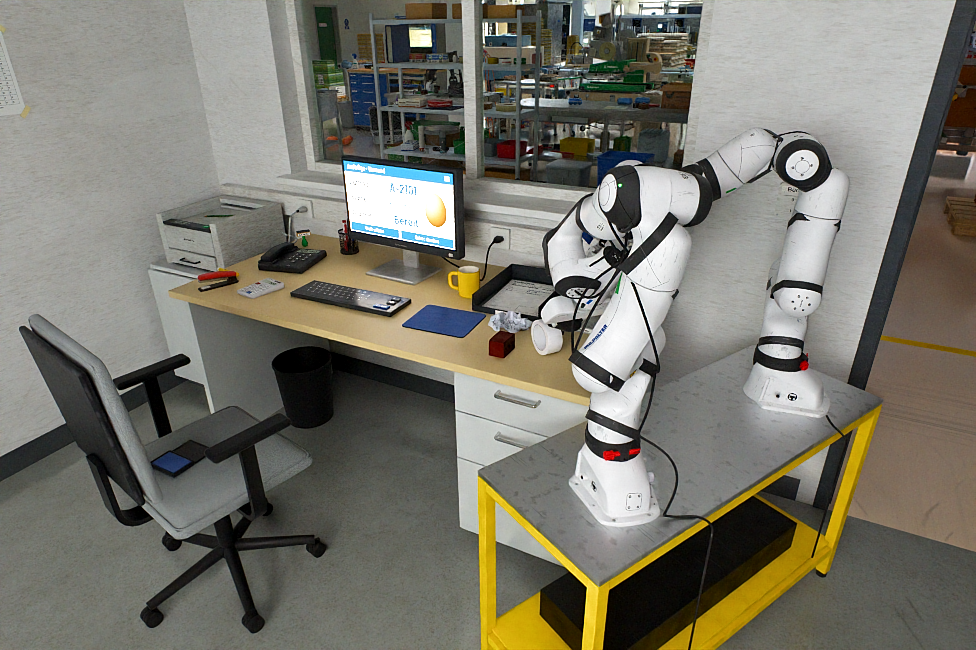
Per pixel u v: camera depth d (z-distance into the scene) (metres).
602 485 1.347
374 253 2.737
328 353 2.861
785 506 2.356
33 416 2.598
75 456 2.673
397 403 3.019
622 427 1.331
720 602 1.789
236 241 2.733
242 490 1.784
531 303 2.222
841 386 1.821
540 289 2.337
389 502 2.398
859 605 1.957
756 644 1.839
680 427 1.647
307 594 2.016
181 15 2.820
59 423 2.699
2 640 1.876
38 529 2.288
